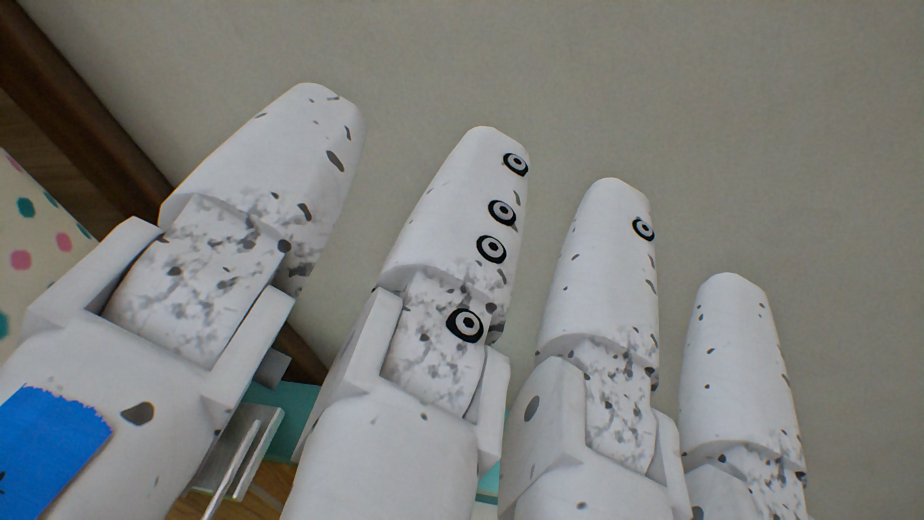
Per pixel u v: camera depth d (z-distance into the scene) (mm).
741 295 89
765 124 252
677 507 60
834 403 379
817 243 290
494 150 82
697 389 80
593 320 73
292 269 59
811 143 253
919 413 362
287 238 57
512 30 253
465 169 77
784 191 274
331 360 538
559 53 255
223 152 60
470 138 83
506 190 78
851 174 258
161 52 320
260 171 59
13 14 318
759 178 273
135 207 409
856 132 243
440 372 58
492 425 55
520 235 77
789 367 365
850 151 250
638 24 236
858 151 249
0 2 313
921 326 310
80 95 350
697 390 80
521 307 397
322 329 499
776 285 318
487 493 417
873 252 285
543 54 258
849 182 261
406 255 66
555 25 246
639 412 68
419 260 65
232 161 59
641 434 66
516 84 272
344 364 55
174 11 297
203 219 55
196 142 367
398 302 61
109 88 353
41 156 420
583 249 83
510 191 78
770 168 267
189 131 361
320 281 445
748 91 244
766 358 82
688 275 331
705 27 230
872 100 232
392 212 363
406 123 308
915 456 396
